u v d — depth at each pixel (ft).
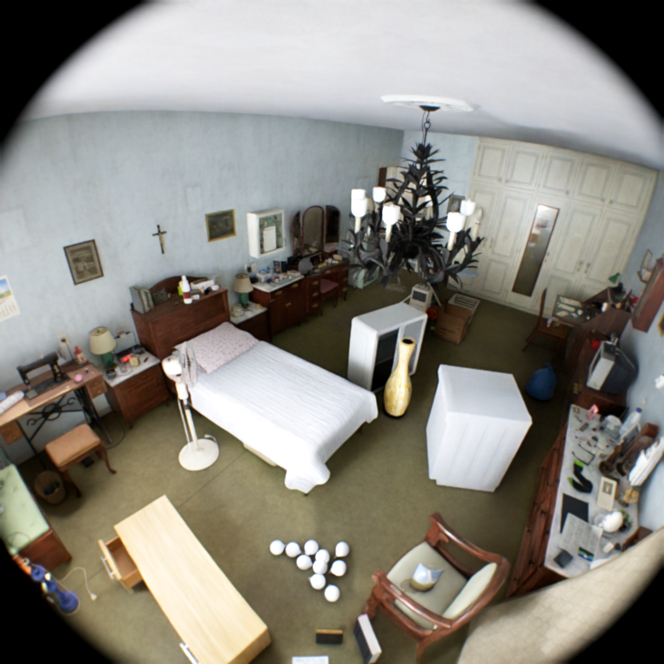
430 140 20.905
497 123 7.685
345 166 17.732
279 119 13.056
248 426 9.131
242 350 11.616
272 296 14.540
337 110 8.739
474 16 1.396
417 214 5.640
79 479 8.972
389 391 11.504
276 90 5.014
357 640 6.272
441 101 4.596
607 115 3.416
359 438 11.133
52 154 7.409
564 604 4.706
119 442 10.270
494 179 18.102
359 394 10.177
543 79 2.465
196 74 3.504
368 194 20.602
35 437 9.342
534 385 13.035
